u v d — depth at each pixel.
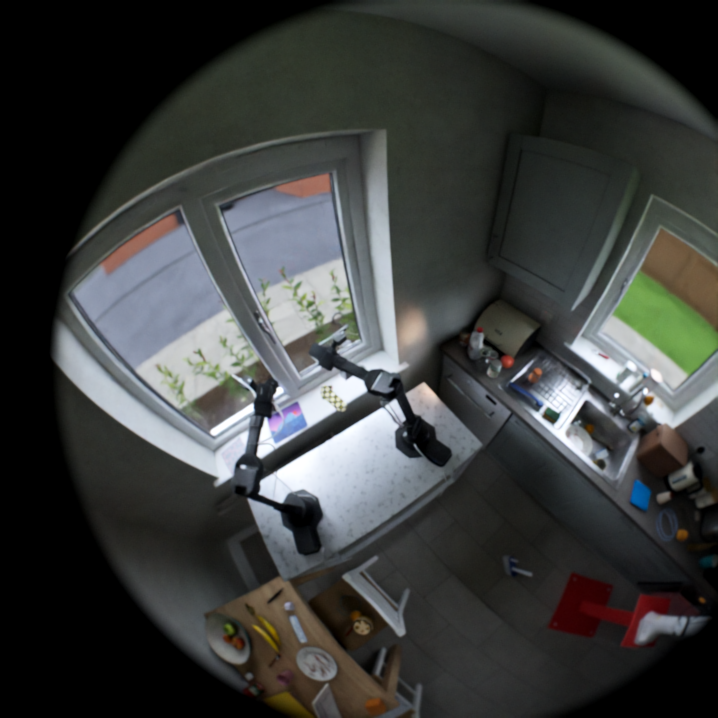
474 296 1.453
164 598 0.328
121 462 0.385
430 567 1.375
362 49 0.253
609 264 0.964
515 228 0.987
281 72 0.212
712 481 0.769
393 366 1.365
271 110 0.277
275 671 0.377
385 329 1.250
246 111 0.242
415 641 0.985
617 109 0.459
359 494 0.926
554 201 0.769
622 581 1.136
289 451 1.141
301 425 1.087
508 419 1.493
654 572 0.793
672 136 0.363
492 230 1.133
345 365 0.823
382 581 1.284
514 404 1.280
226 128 0.242
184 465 0.650
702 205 0.442
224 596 0.719
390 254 0.836
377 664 0.714
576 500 1.218
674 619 0.346
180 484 0.665
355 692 0.391
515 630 1.020
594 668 0.623
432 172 0.689
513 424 1.393
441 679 0.763
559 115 0.669
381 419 1.171
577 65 0.297
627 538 0.941
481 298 1.530
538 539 1.496
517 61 0.402
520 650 0.897
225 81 0.149
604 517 1.066
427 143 0.592
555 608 1.101
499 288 1.615
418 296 1.104
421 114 0.498
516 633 1.002
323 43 0.195
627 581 1.123
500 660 0.855
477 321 1.596
